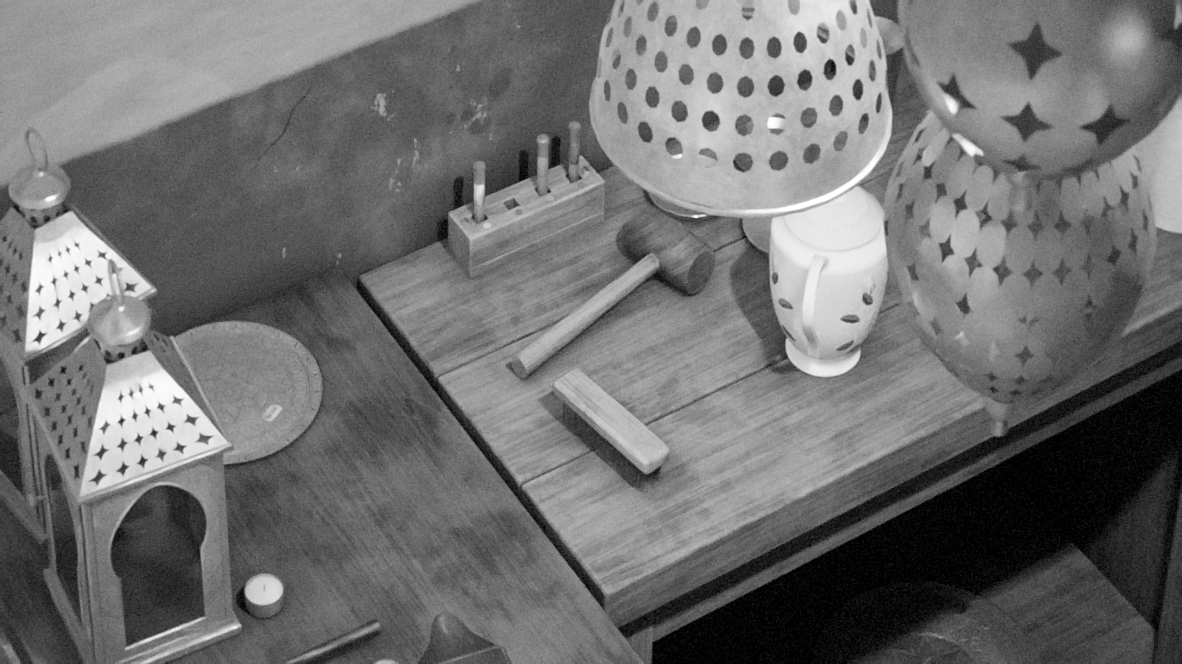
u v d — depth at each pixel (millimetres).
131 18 3021
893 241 1727
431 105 3304
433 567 3005
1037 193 1818
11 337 2903
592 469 3141
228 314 3269
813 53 1887
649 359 3265
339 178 3276
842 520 3232
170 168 3137
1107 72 1192
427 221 3380
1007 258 1674
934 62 1219
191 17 3063
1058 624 3911
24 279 2903
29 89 2990
